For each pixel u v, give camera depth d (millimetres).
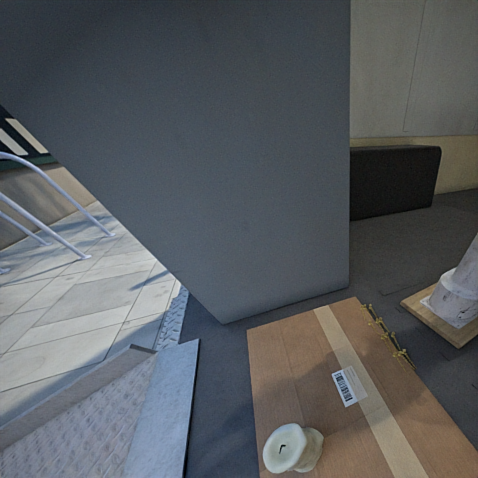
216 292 362
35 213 2521
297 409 291
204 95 194
